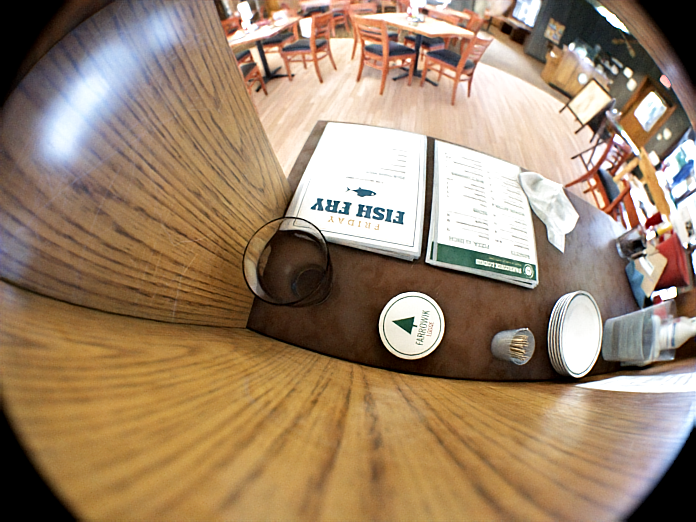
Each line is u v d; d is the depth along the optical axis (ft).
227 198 0.710
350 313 1.037
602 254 1.044
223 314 0.813
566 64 5.520
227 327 0.858
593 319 0.769
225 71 0.457
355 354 0.970
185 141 0.441
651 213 1.605
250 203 0.869
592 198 4.618
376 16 4.461
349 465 0.184
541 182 1.187
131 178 0.311
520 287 1.027
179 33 0.230
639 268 0.907
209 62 0.380
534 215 1.179
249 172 0.799
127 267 0.346
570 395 0.445
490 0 11.378
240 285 0.921
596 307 0.776
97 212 0.238
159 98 0.297
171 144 0.398
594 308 0.781
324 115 5.757
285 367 0.577
